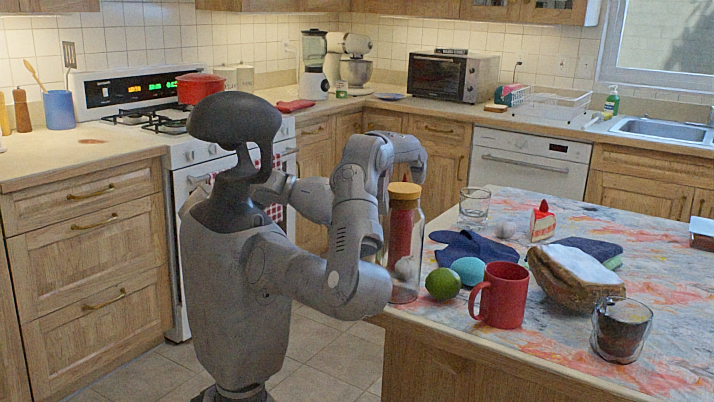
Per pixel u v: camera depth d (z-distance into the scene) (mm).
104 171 2046
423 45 3748
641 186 2701
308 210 1065
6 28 2240
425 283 1135
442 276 1113
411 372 1410
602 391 904
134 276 2263
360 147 766
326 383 2343
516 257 1329
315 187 1077
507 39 3451
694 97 3013
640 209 2730
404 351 1405
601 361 963
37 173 1809
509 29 3430
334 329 2724
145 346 2465
